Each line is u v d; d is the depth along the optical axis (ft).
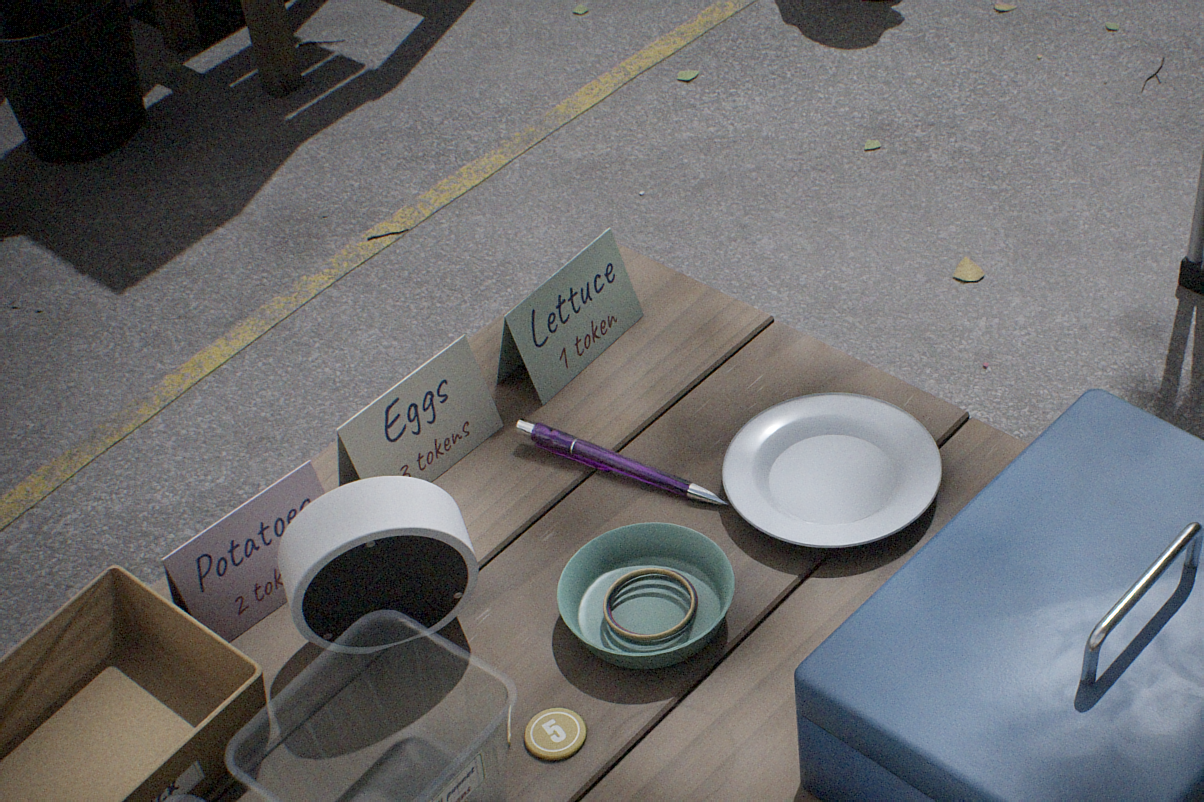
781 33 9.035
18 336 7.564
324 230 7.985
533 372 3.416
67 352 7.463
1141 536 2.765
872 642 2.635
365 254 7.830
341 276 7.726
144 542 6.628
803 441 3.337
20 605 6.418
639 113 8.544
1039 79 8.659
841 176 8.109
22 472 6.934
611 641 3.022
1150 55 8.809
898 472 3.264
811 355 3.533
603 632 3.036
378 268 7.761
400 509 2.834
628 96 8.658
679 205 7.992
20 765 2.862
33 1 8.474
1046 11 9.135
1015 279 7.544
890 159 8.194
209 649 2.887
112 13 8.132
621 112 8.557
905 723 2.529
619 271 3.555
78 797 2.814
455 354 3.291
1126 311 7.379
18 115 8.345
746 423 3.329
